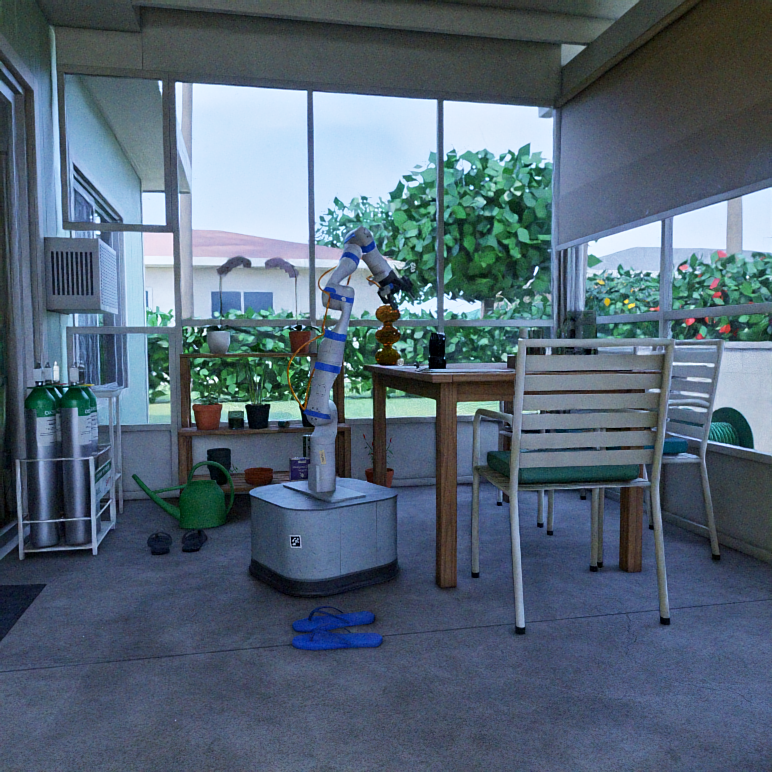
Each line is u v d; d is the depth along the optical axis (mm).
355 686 1695
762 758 1390
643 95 3270
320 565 2291
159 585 2424
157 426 3801
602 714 1560
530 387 2000
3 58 2850
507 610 2175
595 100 3706
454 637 1976
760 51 2536
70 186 3653
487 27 3691
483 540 2958
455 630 2025
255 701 1626
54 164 3601
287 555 2312
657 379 2049
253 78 3789
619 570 2554
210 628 2050
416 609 2188
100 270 3437
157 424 3800
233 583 2440
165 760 1396
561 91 4159
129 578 2499
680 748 1427
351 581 2355
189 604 2243
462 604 2228
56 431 2808
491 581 2443
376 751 1423
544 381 2001
